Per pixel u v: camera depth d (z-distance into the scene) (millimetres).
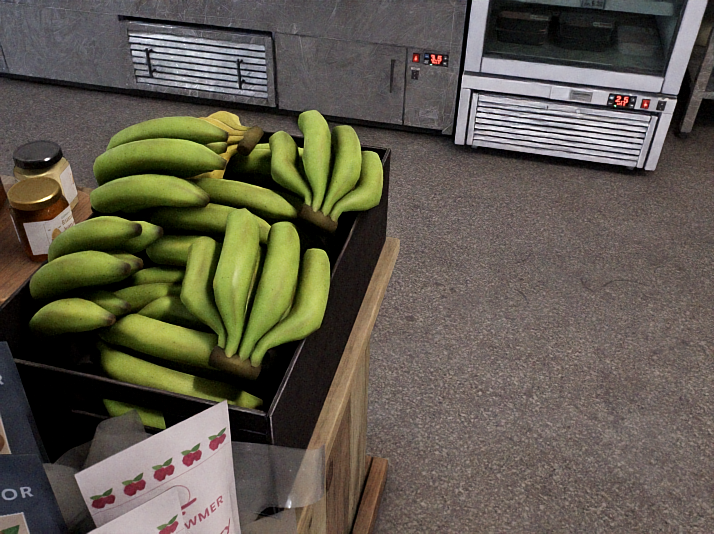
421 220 2247
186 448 504
